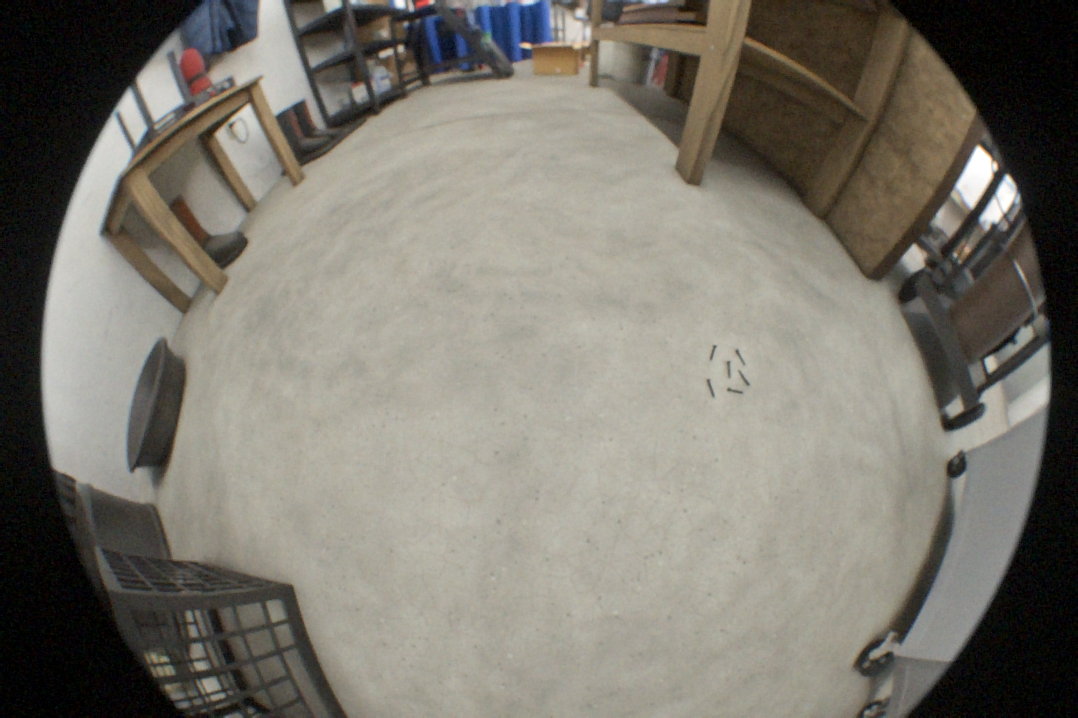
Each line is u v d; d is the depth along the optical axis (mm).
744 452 285
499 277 404
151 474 220
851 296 401
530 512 270
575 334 359
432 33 1199
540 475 287
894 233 291
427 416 316
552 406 319
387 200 539
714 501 264
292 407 321
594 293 387
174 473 242
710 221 472
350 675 157
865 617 127
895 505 204
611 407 317
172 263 376
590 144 631
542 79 1259
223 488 254
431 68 1153
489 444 302
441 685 171
